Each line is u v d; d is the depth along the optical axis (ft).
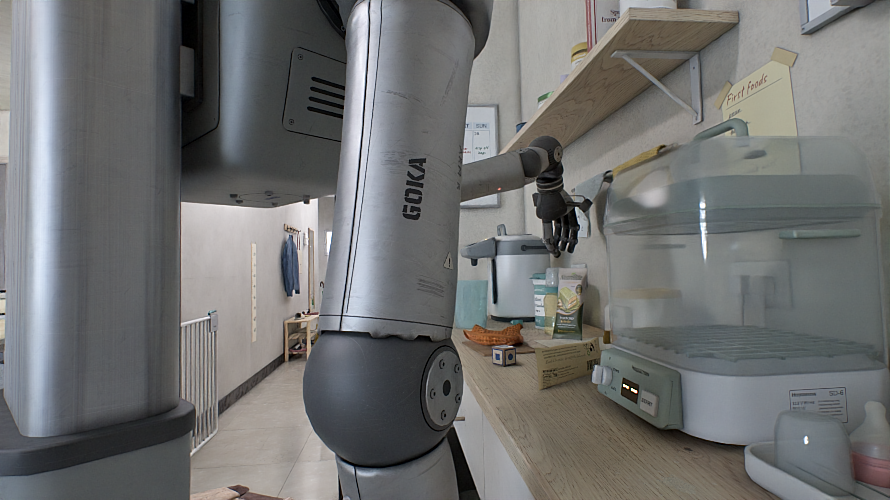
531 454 1.546
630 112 3.898
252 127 1.255
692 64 3.045
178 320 1.209
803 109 2.247
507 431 1.766
